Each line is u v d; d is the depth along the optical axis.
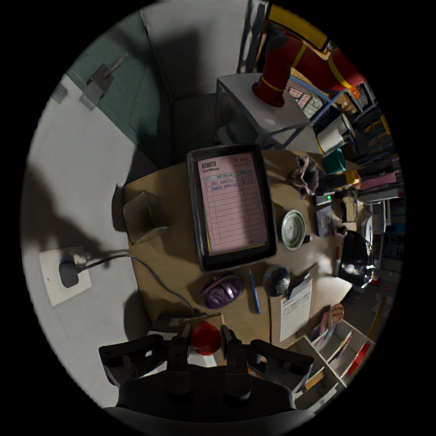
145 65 0.286
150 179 0.286
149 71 0.351
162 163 0.684
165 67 0.578
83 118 0.081
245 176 0.281
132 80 0.232
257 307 0.274
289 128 0.424
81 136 0.096
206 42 0.387
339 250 0.268
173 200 0.286
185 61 0.580
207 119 1.099
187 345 0.073
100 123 0.148
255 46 0.392
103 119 0.155
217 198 0.280
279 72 0.222
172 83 0.818
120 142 0.259
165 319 0.251
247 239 0.279
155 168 0.562
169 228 0.285
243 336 0.282
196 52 0.495
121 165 0.276
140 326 0.227
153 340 0.057
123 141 0.275
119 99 0.200
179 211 0.285
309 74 0.116
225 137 0.873
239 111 1.102
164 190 0.286
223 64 0.679
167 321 0.242
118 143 0.249
